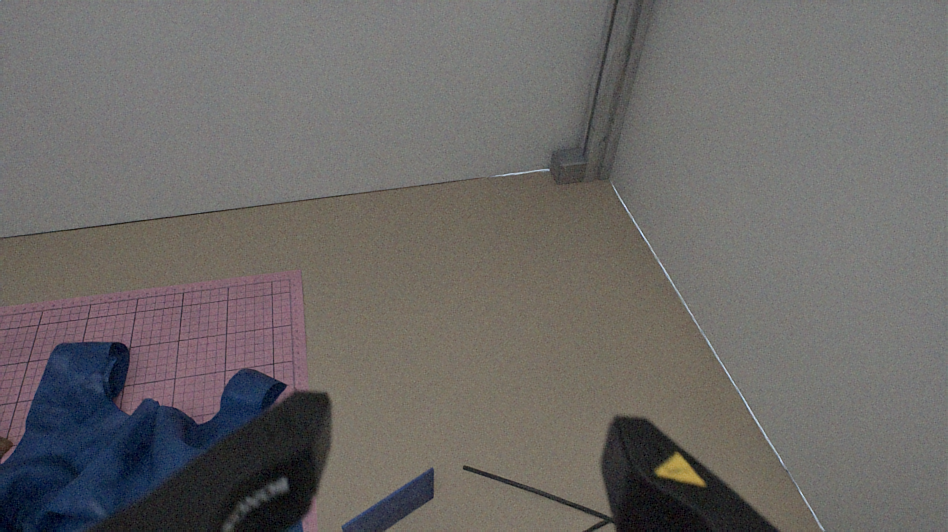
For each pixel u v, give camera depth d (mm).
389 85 789
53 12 638
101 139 746
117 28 663
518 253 834
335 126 811
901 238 476
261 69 734
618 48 785
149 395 665
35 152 737
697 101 700
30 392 661
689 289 775
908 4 442
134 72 700
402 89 797
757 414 681
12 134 716
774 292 624
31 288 756
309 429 149
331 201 884
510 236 854
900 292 484
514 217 880
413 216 871
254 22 694
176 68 708
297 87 760
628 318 769
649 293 798
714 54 659
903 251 476
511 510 605
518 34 783
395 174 890
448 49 774
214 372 688
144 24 667
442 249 832
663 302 789
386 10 720
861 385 535
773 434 659
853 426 551
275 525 145
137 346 705
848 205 519
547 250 840
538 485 623
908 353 485
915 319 475
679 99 734
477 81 816
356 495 607
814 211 557
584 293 793
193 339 715
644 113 815
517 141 902
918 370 479
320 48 733
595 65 840
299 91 765
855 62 492
